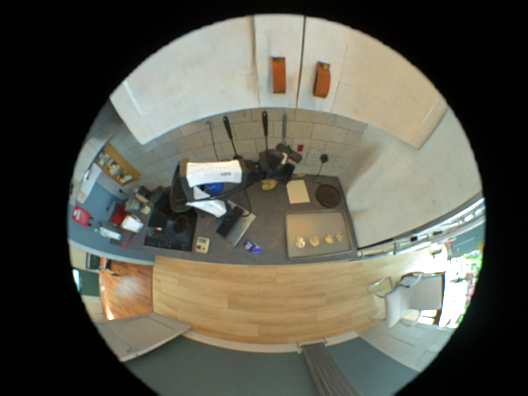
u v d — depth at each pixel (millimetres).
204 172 290
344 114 176
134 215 638
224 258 603
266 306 1258
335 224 673
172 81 75
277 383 439
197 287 1304
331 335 1078
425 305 515
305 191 754
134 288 1136
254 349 942
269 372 582
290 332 1126
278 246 630
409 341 389
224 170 321
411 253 1426
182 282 1310
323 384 345
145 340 388
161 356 369
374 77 75
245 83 125
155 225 658
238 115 403
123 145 284
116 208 562
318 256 592
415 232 263
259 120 440
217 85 118
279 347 993
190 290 1279
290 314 1220
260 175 385
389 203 376
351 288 1310
